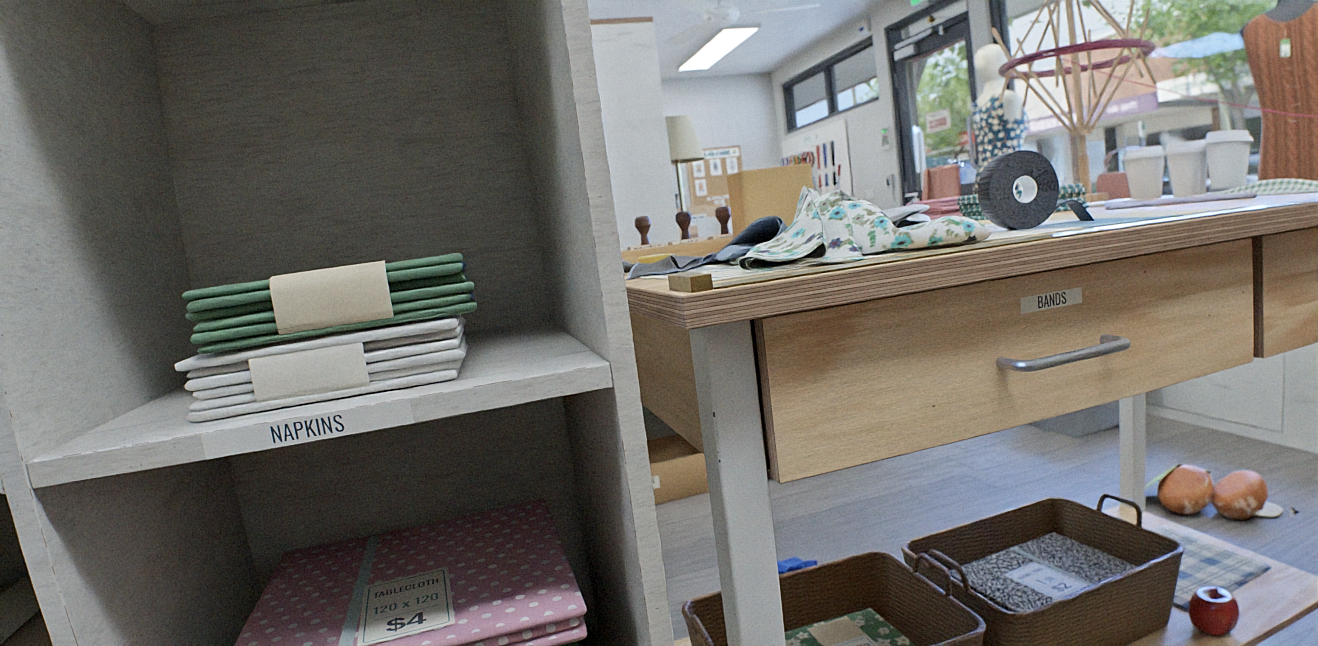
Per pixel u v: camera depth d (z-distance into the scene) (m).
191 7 0.673
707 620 1.168
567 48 0.463
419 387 0.491
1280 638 1.284
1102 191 3.303
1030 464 2.434
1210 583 1.188
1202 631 1.060
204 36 0.711
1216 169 1.174
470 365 0.563
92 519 0.465
